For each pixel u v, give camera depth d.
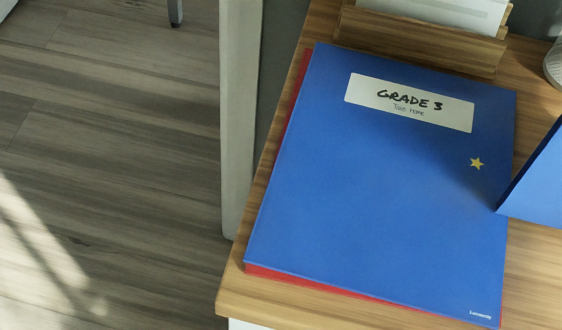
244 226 0.614
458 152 0.668
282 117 0.692
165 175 1.543
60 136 1.589
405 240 0.605
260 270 0.584
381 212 0.621
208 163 1.570
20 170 1.526
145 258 1.417
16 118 1.613
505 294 0.589
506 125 0.693
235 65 0.972
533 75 0.753
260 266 0.586
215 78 1.727
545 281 0.599
